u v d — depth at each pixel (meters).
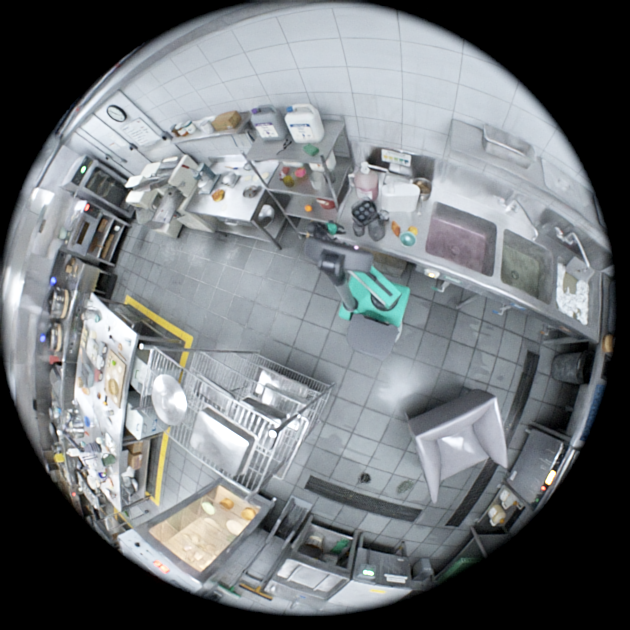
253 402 1.376
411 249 1.520
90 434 2.237
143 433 2.151
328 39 0.668
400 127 1.162
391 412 2.131
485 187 1.244
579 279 1.114
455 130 0.878
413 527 1.741
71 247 2.617
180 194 2.350
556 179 0.666
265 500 2.094
